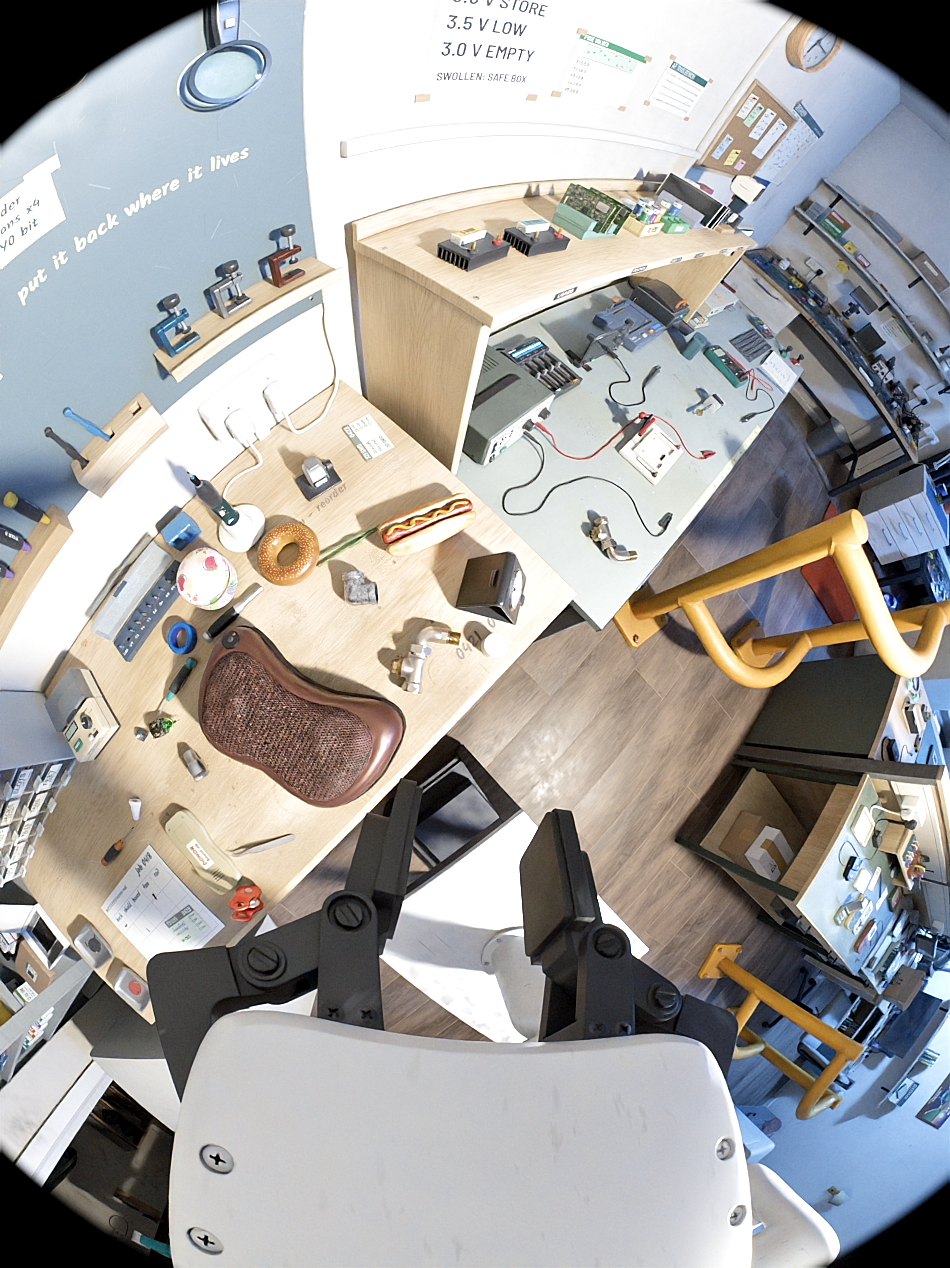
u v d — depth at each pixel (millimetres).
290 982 56
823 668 1548
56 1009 332
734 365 936
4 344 96
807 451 2110
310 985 63
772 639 1600
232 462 569
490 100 186
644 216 396
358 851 91
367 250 346
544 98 198
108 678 491
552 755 1539
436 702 596
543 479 799
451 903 581
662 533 834
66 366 185
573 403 840
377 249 340
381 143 204
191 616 535
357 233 324
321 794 471
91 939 394
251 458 577
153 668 513
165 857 479
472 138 256
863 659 1329
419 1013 1306
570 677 1585
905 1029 1069
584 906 84
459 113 200
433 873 608
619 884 1533
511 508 779
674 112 245
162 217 136
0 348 94
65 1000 358
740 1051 1160
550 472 805
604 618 790
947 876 772
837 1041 671
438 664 602
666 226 447
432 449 709
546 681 1565
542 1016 76
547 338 855
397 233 349
